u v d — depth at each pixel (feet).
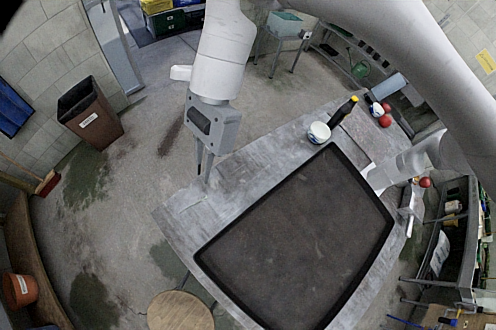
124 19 4.283
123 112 3.542
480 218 3.938
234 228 1.313
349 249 1.591
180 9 4.381
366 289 1.545
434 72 0.168
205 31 0.399
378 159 2.113
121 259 2.745
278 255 1.364
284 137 1.718
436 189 7.718
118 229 2.895
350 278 1.509
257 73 5.551
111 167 3.134
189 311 1.585
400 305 4.808
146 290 2.782
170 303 1.534
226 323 3.178
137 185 3.328
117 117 3.221
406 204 1.869
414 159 1.266
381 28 0.189
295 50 6.925
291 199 1.538
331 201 1.670
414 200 2.172
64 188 2.364
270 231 1.399
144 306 2.638
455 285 2.948
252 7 3.490
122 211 3.038
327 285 1.418
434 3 2.323
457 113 0.180
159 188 3.521
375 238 1.737
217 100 0.637
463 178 6.043
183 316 1.538
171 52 4.659
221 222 1.304
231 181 1.420
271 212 1.446
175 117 4.098
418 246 5.872
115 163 3.200
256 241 1.340
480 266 2.733
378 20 0.179
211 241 1.151
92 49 1.414
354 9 0.193
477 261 3.006
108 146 3.186
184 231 1.188
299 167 1.521
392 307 4.674
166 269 3.107
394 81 1.985
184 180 3.786
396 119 6.772
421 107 6.068
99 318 1.993
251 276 1.248
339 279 1.471
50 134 1.664
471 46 2.481
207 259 1.179
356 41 6.111
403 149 2.487
